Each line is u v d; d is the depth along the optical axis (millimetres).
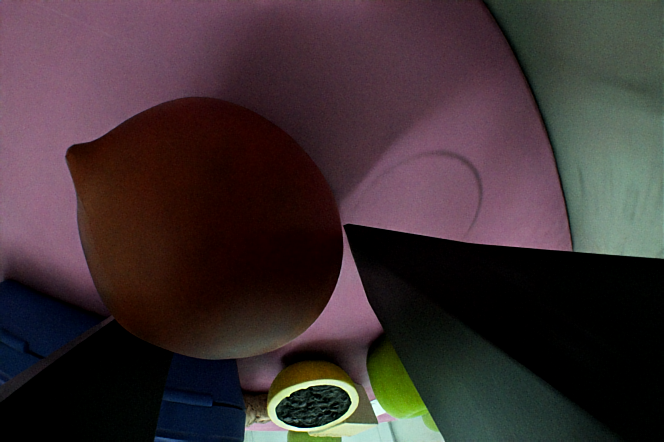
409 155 98
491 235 142
